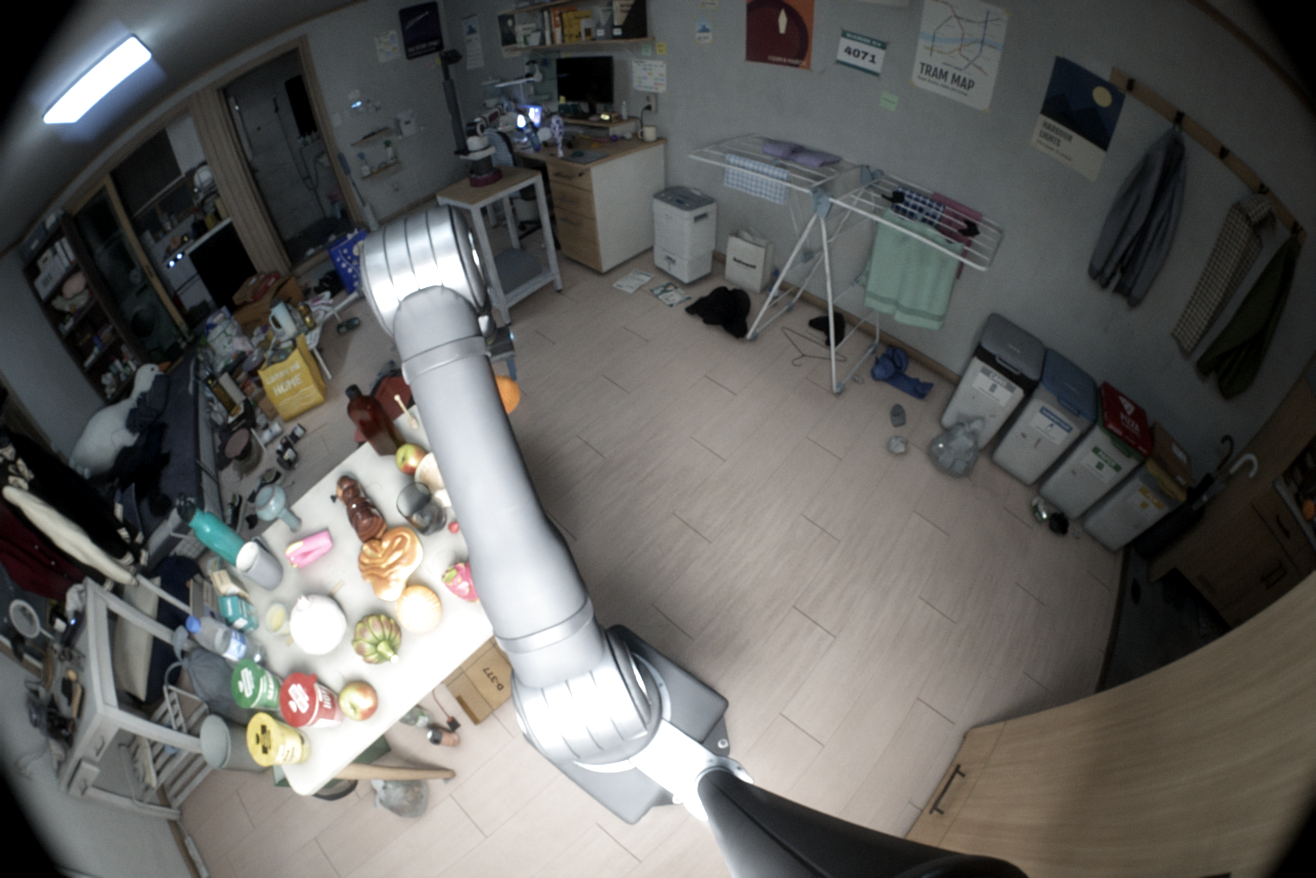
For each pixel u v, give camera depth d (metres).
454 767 1.121
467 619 0.741
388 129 2.943
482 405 0.338
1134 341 1.193
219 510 1.619
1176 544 1.197
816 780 1.101
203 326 2.921
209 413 1.932
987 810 0.685
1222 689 0.246
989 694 1.188
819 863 0.078
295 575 0.772
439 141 3.497
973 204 1.463
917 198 1.499
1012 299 1.584
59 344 1.075
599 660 0.373
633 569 1.554
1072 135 0.947
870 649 1.344
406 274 0.299
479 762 1.140
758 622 1.427
